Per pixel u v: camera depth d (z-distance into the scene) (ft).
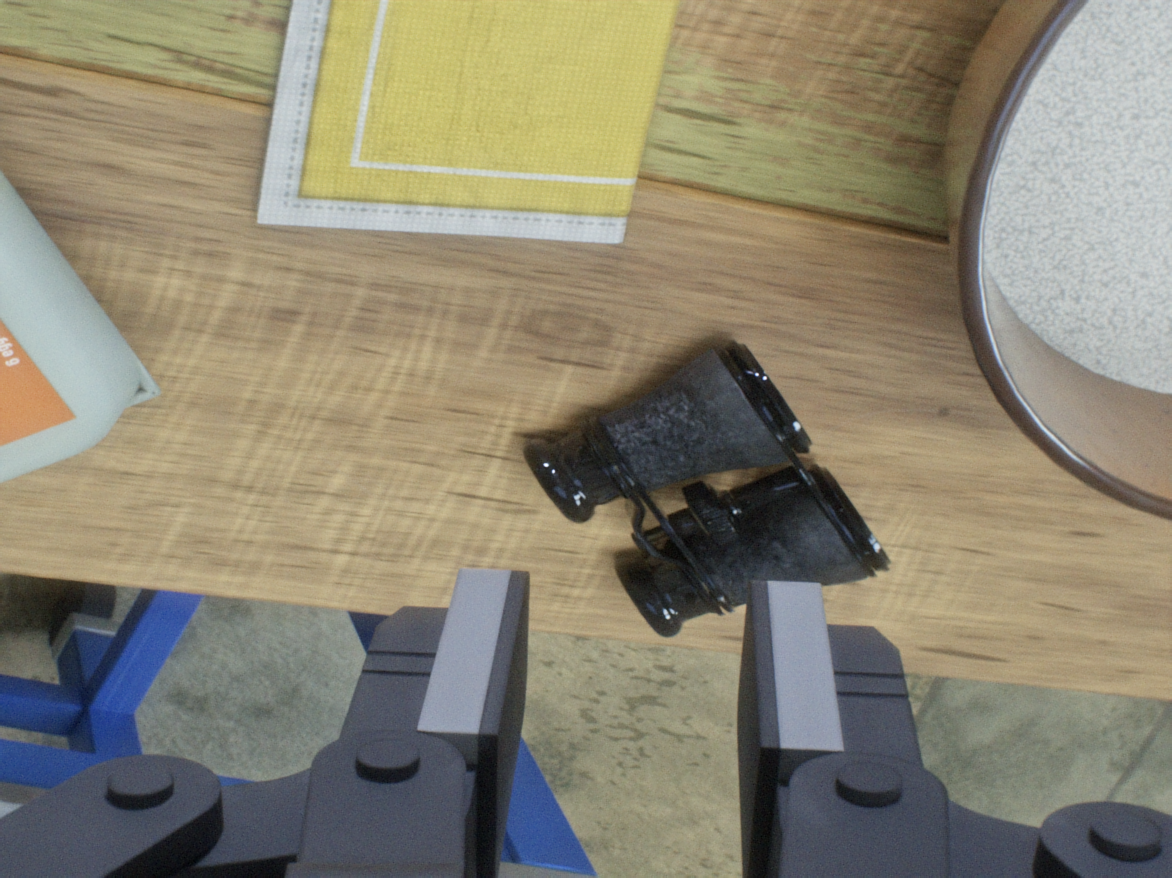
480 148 1.784
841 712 0.590
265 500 1.952
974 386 2.071
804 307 1.973
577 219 1.840
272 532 1.974
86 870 0.486
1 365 1.567
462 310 1.889
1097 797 6.076
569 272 1.893
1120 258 1.765
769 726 0.560
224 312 1.835
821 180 1.900
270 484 1.944
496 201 1.816
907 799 0.519
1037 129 1.690
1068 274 1.770
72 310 1.613
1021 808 6.026
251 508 1.954
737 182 1.881
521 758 2.662
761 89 1.835
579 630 2.126
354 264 1.839
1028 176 1.711
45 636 4.919
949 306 2.011
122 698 4.260
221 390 1.877
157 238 1.782
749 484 1.954
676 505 2.067
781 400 1.859
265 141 1.756
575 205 1.833
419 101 1.746
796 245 1.933
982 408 2.089
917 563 2.181
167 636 4.202
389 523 1.999
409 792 0.521
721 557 1.996
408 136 1.761
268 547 1.982
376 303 1.865
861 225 1.945
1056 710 5.839
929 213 1.946
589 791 5.596
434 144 1.772
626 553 2.085
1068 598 2.259
